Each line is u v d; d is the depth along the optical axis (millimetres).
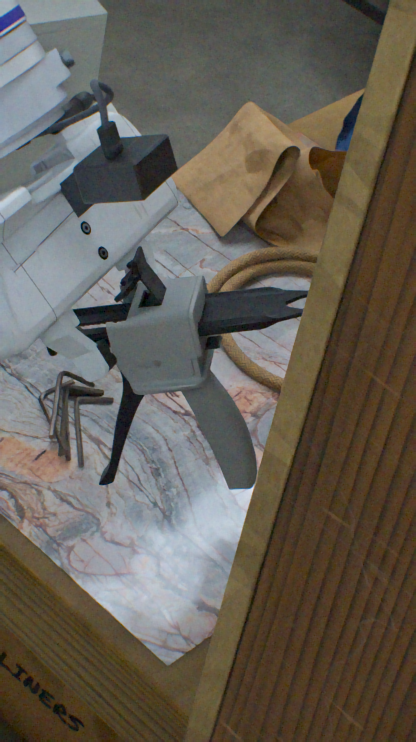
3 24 942
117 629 1162
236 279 1445
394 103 484
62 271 971
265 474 593
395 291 513
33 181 988
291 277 1478
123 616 1171
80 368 997
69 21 2754
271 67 3431
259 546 612
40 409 1305
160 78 3331
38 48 966
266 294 1010
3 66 939
